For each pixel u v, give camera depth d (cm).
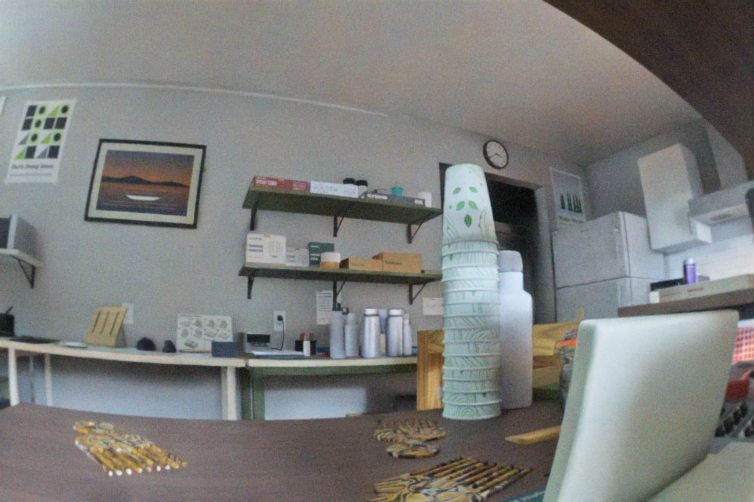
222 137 246.1
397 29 203.8
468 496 23.5
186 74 232.3
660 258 284.4
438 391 173.9
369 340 203.8
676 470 14.8
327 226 264.7
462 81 253.8
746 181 196.0
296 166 262.5
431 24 198.3
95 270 205.1
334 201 236.4
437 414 55.2
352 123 282.7
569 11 22.9
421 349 177.8
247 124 253.6
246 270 217.9
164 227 225.3
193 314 225.4
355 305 264.1
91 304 201.5
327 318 255.9
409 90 267.8
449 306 54.3
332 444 39.6
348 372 197.3
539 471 27.6
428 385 171.8
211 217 237.3
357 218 271.6
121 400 200.1
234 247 240.4
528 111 285.9
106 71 210.4
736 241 222.7
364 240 273.0
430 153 303.9
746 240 213.6
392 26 201.3
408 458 34.2
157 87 231.4
